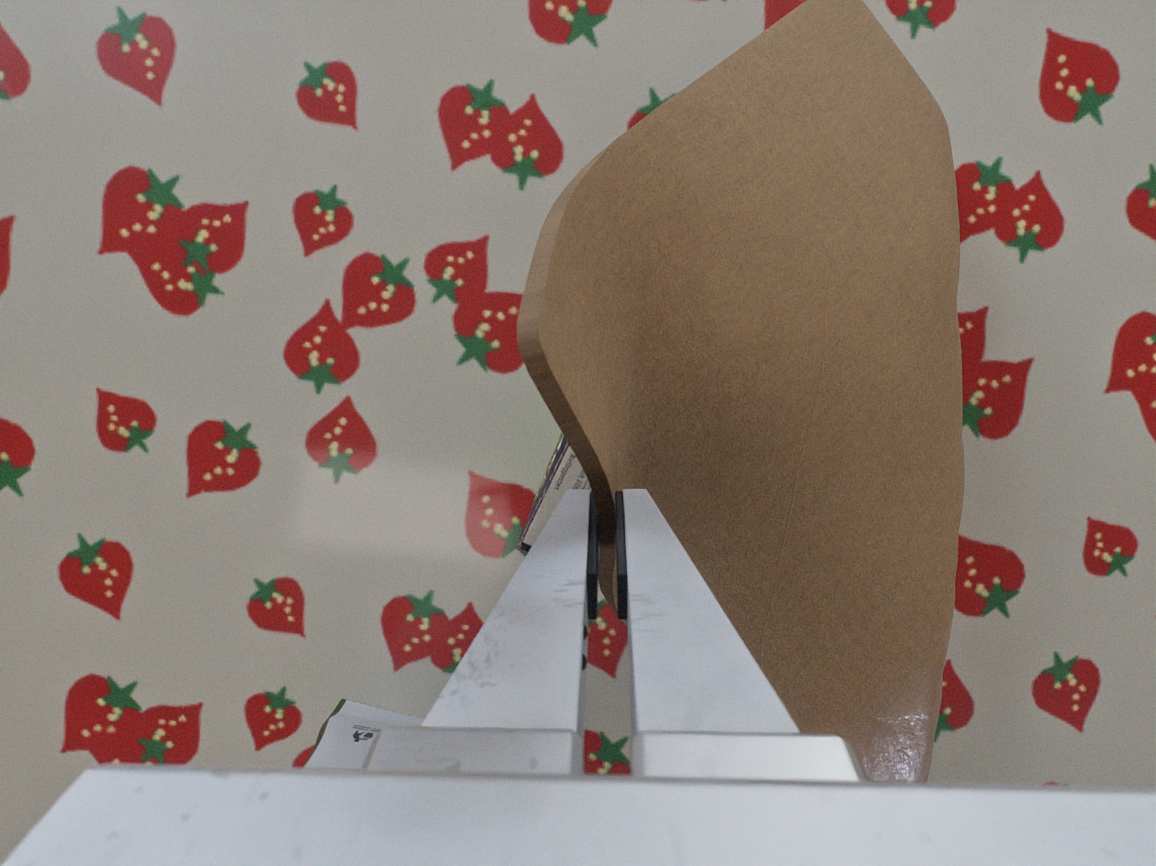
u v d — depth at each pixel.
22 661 0.230
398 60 0.217
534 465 0.230
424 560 0.231
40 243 0.219
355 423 0.227
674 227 0.145
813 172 0.165
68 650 0.230
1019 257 0.229
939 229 0.184
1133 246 0.230
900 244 0.175
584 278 0.121
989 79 0.223
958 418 0.189
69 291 0.220
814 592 0.173
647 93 0.220
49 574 0.228
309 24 0.216
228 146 0.218
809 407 0.164
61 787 0.234
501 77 0.219
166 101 0.216
